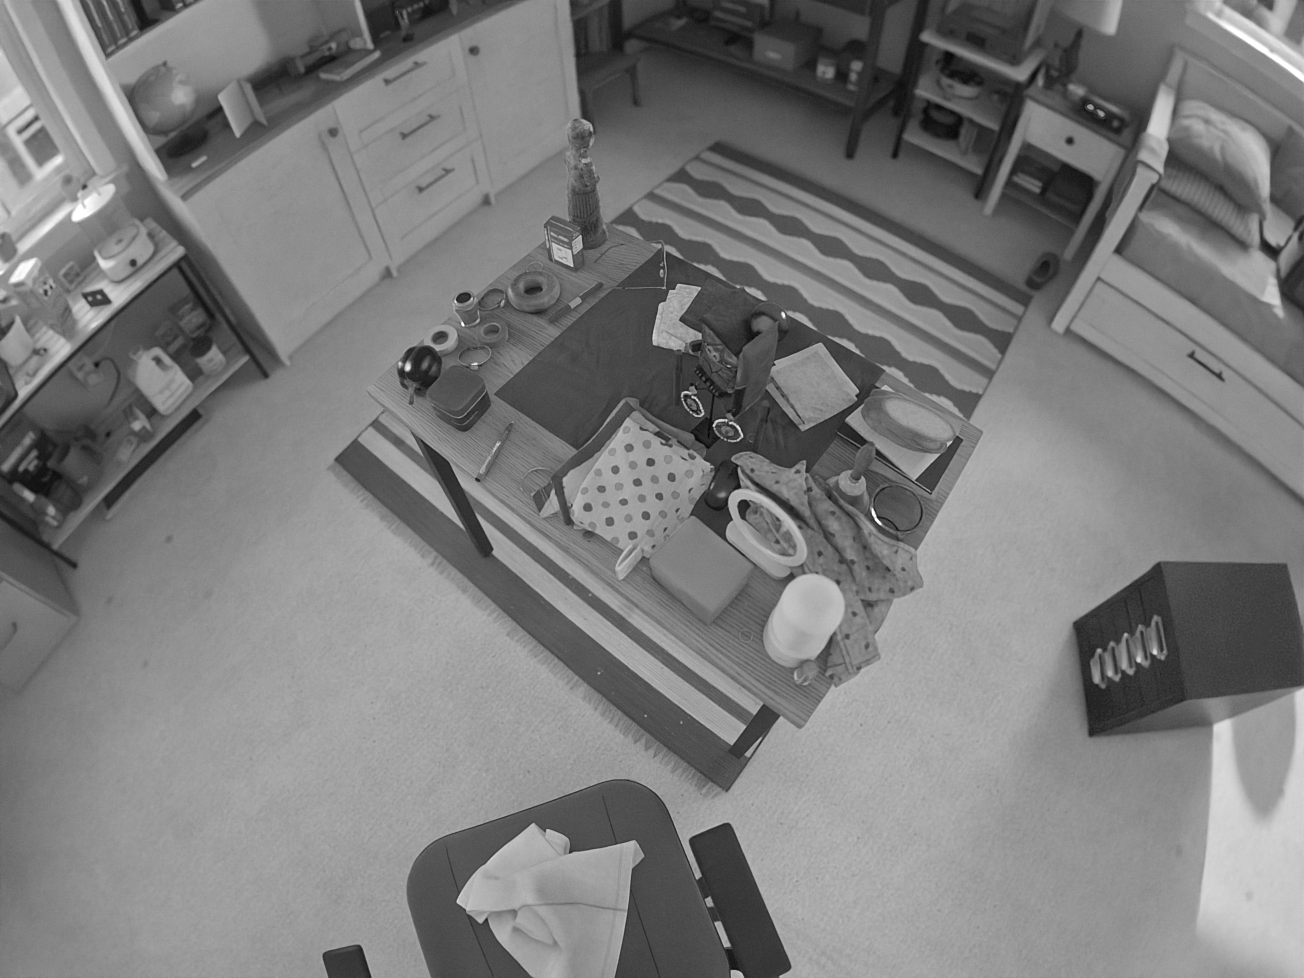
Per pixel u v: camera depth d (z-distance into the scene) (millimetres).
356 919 1358
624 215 2517
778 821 1461
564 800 1118
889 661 1639
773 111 2915
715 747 1552
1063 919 1269
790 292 2279
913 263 2351
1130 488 1852
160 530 1905
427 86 1985
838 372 1147
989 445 1949
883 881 1372
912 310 2229
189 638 1722
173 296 2064
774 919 1347
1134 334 1957
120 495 1980
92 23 1122
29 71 1231
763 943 769
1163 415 1989
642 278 1287
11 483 1758
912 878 1368
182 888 1367
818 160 2698
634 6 3041
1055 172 2434
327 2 1769
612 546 1009
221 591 1795
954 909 1320
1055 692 1561
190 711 1613
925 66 2683
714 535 935
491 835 1074
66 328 1502
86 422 1994
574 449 1096
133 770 1520
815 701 881
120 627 1738
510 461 1089
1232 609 1206
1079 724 1512
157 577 1821
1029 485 1873
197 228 1655
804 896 1369
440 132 2154
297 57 1713
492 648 1699
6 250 1413
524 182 2669
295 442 2049
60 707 1602
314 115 1718
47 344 1521
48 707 1599
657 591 971
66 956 1217
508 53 2157
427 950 943
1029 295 2268
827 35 2889
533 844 1031
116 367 1982
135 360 1789
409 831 1470
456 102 2115
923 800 1459
